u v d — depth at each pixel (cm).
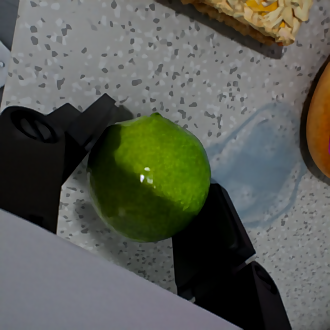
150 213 7.4
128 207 7.3
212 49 10.6
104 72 9.8
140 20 9.4
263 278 7.1
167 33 9.9
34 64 9.1
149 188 7.1
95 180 7.8
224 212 8.6
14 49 8.8
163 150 7.4
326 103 11.1
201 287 7.5
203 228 9.0
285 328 5.6
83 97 10.0
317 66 12.4
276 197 15.5
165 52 10.1
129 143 7.4
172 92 10.9
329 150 11.7
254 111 12.5
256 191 14.8
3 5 71.6
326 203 17.3
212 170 13.3
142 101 10.7
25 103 9.5
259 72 11.7
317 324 25.3
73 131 5.2
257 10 9.0
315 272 20.9
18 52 8.8
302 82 12.6
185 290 8.0
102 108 7.0
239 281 6.9
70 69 9.5
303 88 12.8
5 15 72.6
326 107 11.1
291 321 23.5
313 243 19.0
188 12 9.8
